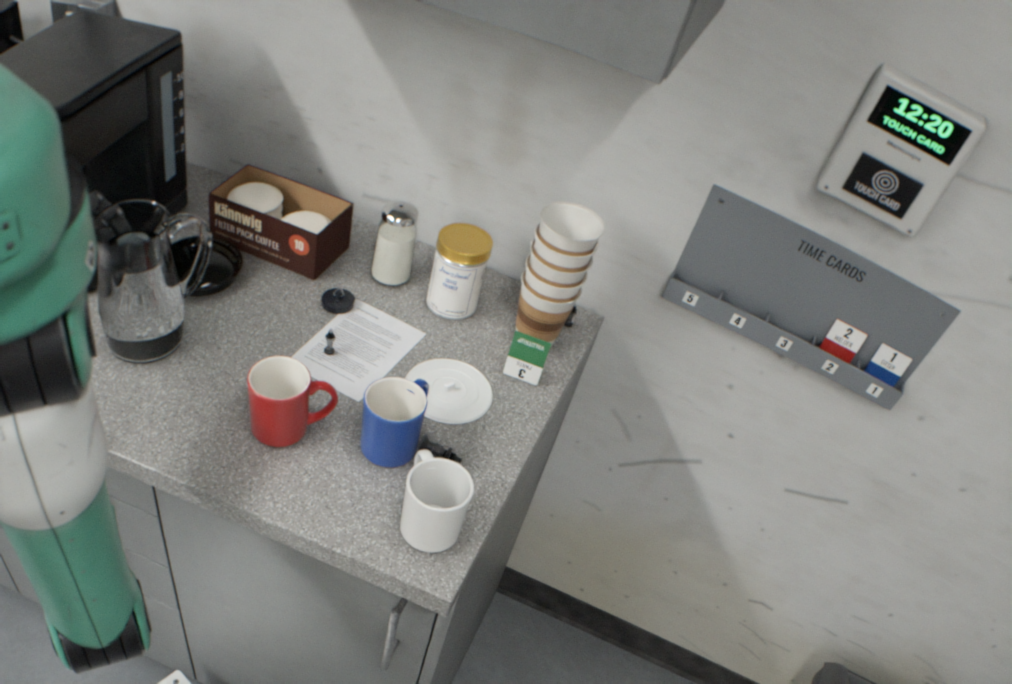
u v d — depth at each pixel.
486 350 1.283
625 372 1.487
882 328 1.214
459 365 1.255
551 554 1.997
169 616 1.547
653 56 0.712
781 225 1.141
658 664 2.187
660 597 1.979
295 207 1.293
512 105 1.130
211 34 1.152
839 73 0.923
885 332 1.217
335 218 1.225
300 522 1.089
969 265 1.070
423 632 1.254
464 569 1.108
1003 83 0.841
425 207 1.337
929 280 1.118
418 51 1.096
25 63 0.930
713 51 0.962
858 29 0.863
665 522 1.769
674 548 1.824
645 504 1.747
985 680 1.771
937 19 0.812
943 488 1.416
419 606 1.199
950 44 0.830
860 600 1.732
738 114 1.026
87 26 0.992
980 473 1.356
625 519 1.807
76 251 0.451
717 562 1.809
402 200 1.339
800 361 1.292
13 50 0.942
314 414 1.135
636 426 1.583
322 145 1.289
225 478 1.094
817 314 1.241
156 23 1.153
